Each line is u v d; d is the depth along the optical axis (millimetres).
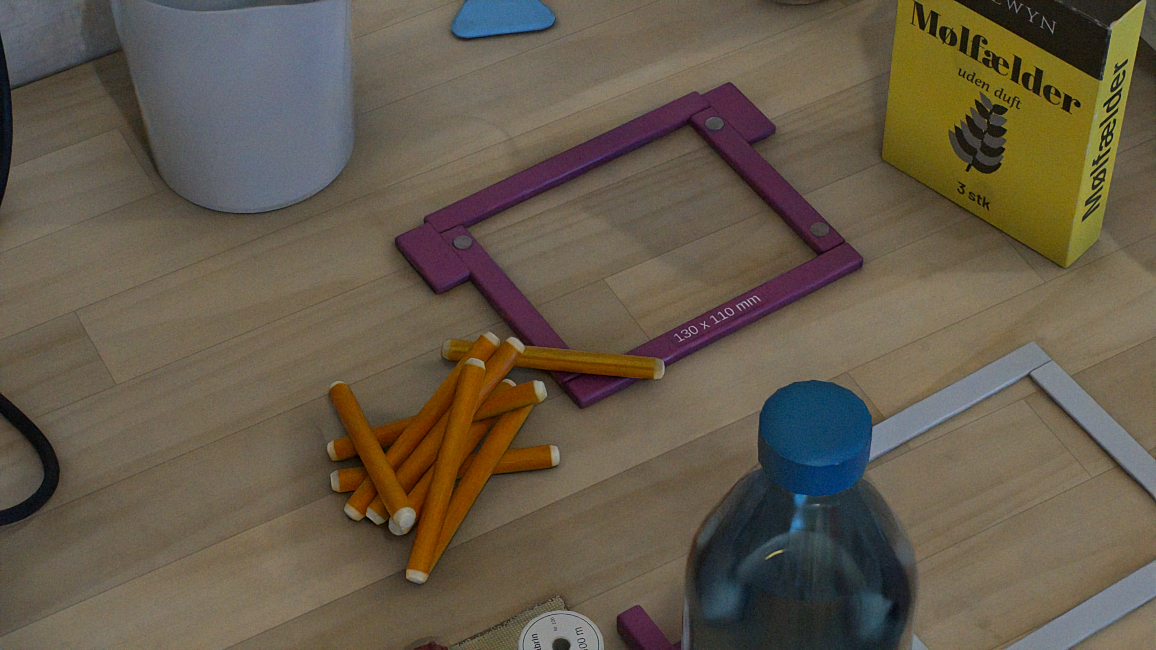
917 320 1172
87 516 1104
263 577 1082
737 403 1141
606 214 1220
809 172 1237
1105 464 1115
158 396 1149
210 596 1075
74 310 1184
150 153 1253
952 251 1201
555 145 1252
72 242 1213
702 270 1195
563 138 1255
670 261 1199
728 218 1217
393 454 1097
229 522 1101
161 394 1150
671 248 1205
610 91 1277
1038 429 1129
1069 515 1097
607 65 1289
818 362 1156
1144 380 1146
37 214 1226
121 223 1221
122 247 1211
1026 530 1092
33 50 1279
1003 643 1053
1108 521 1094
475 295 1187
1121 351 1158
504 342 1103
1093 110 1115
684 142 1252
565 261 1200
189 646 1059
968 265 1195
